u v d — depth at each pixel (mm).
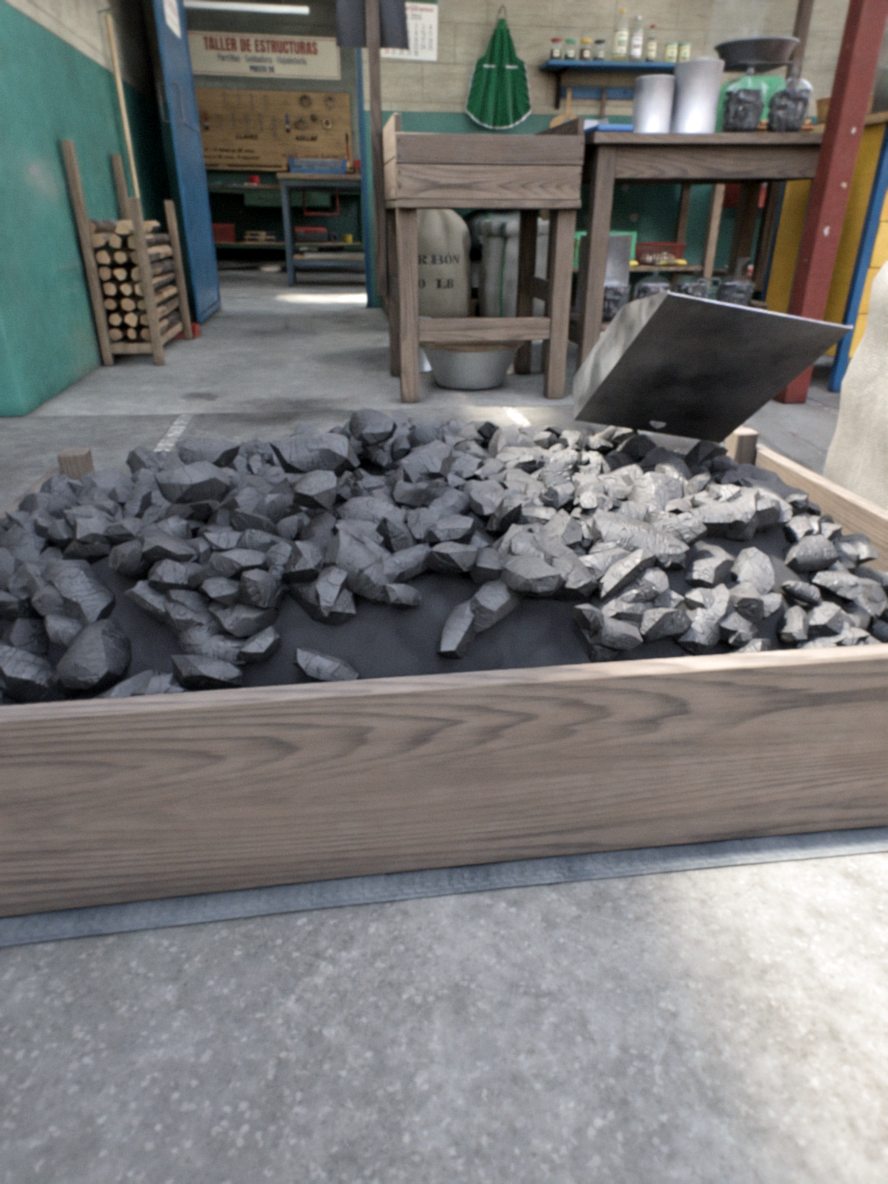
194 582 742
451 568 731
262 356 3591
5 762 655
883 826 837
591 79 5133
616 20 5022
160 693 693
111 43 3723
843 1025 635
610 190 2533
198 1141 554
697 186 5489
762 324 883
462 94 5064
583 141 2437
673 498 911
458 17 4897
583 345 2725
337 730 688
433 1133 558
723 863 784
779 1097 584
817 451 2172
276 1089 585
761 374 971
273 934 707
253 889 752
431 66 4980
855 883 767
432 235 4260
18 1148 552
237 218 10577
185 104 4510
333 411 2598
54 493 922
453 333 2651
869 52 2308
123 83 4053
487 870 774
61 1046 616
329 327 4538
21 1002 650
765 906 740
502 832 764
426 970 674
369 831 740
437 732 704
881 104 2680
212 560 731
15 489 1836
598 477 1010
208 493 815
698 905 740
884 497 1232
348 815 729
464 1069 598
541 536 772
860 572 1015
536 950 693
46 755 658
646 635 763
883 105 2673
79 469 1244
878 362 1221
